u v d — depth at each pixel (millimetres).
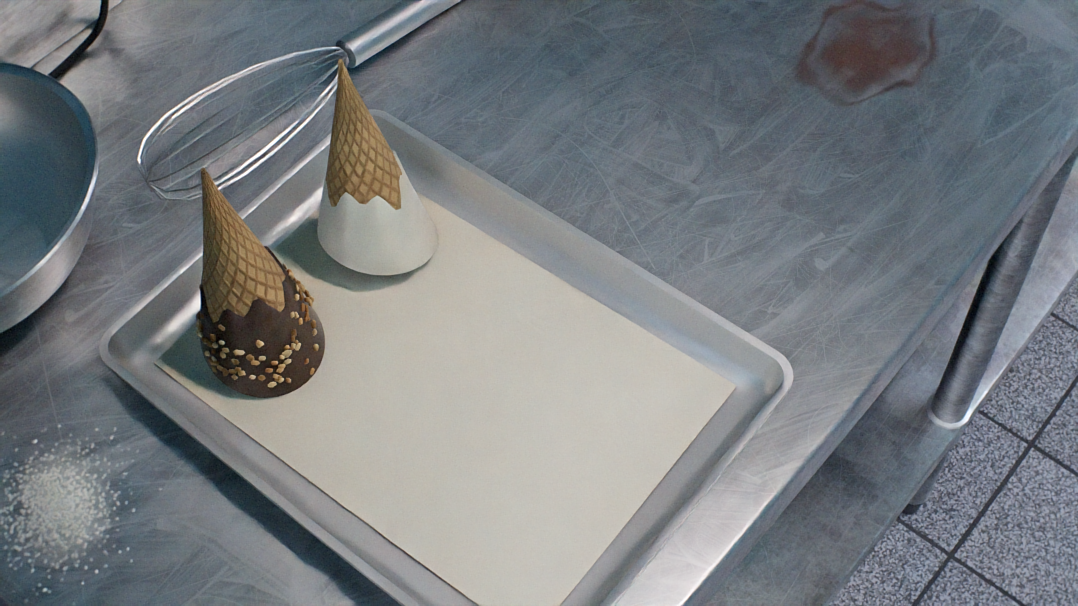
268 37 953
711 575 713
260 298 732
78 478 752
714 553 718
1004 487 1733
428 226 821
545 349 792
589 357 788
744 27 945
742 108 900
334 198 777
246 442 763
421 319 806
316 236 844
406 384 780
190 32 959
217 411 774
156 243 849
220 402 777
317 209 857
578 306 808
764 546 1439
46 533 732
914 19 946
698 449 753
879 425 1520
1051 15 947
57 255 761
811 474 777
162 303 800
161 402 752
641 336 795
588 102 907
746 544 738
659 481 740
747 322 802
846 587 1661
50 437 769
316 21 960
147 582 715
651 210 852
